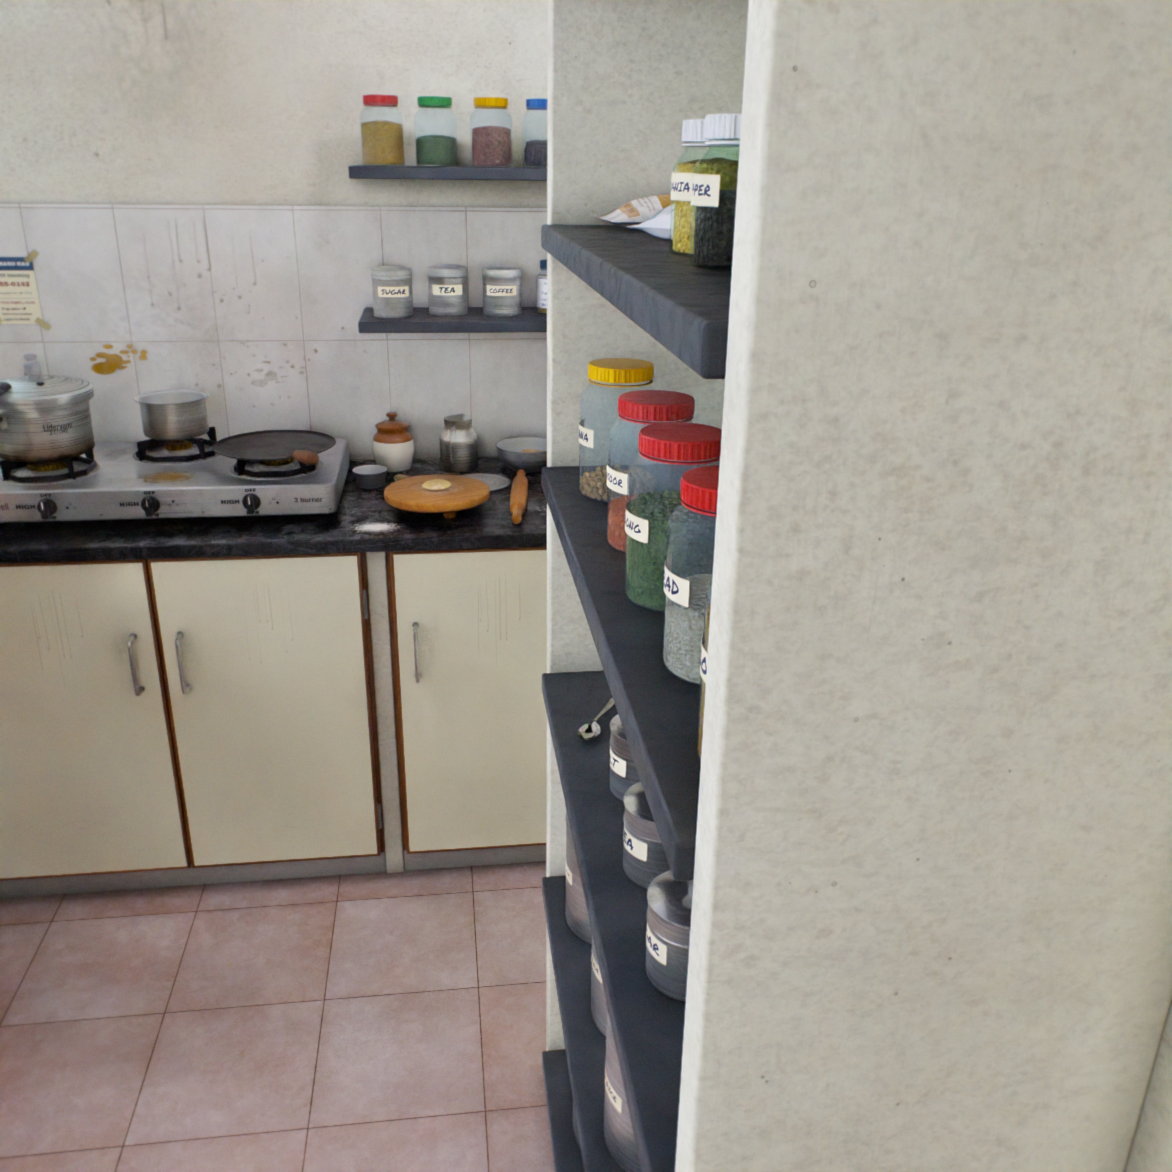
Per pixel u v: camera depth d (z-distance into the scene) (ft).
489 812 8.034
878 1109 2.364
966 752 2.038
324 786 7.772
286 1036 6.663
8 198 7.880
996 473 1.830
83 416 7.276
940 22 1.553
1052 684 2.006
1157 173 1.675
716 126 2.574
